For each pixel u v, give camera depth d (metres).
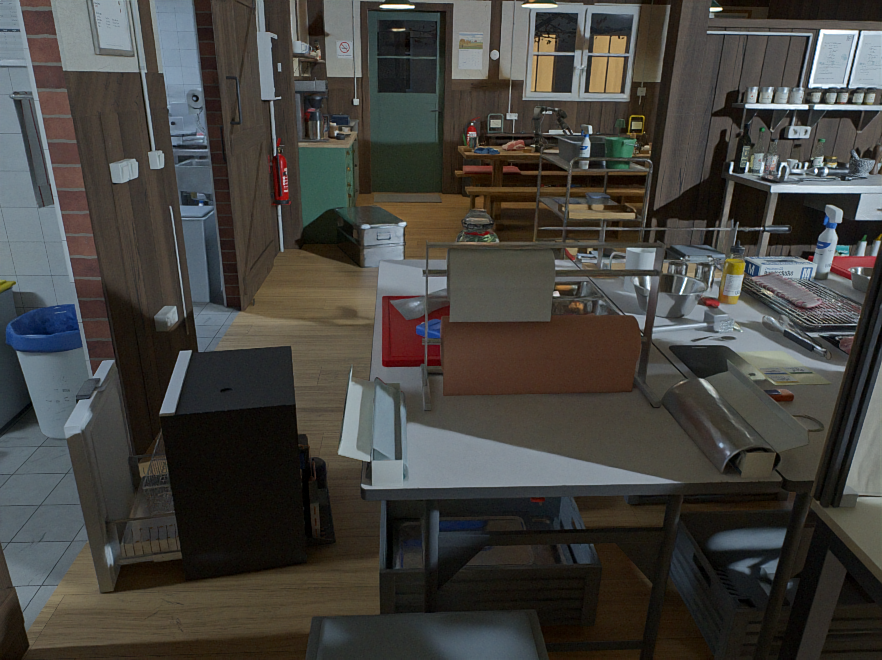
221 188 4.023
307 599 1.905
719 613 1.693
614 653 1.742
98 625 1.804
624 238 6.359
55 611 1.848
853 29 3.962
